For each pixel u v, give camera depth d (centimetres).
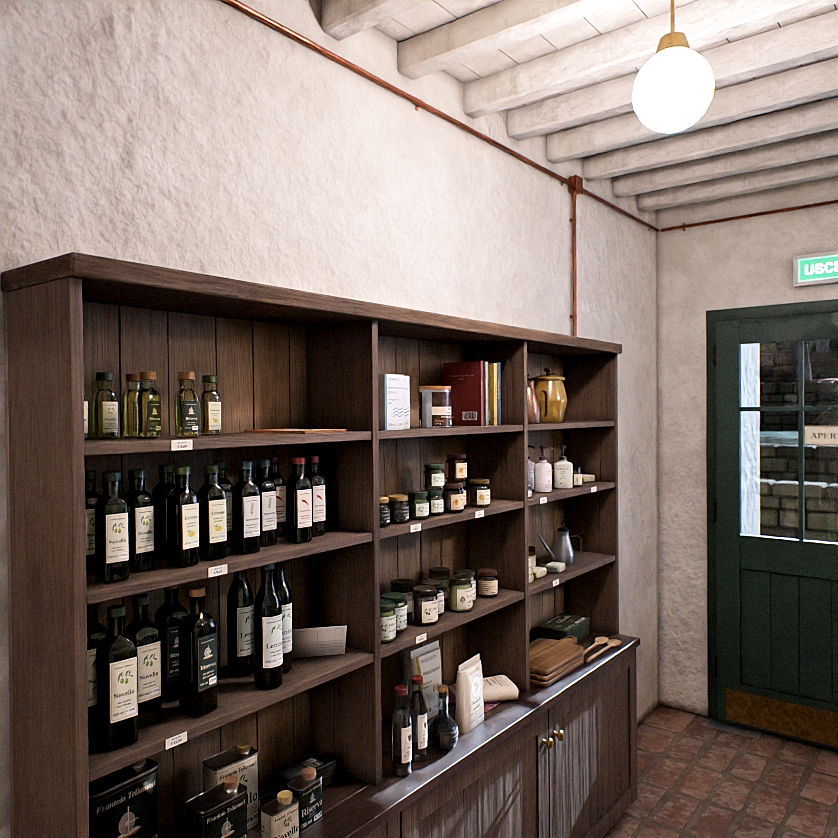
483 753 208.2
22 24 142.2
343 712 191.8
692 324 405.2
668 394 414.1
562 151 307.0
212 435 162.0
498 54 240.4
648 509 407.2
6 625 140.0
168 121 167.4
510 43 214.8
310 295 164.0
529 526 296.8
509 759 224.0
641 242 398.1
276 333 190.4
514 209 290.5
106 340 153.7
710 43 235.0
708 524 401.3
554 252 317.6
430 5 211.3
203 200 174.8
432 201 247.3
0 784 139.2
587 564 288.4
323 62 206.5
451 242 256.1
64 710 126.0
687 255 406.3
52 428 127.2
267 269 190.4
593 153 304.6
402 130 234.5
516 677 248.0
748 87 261.9
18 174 141.5
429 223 246.0
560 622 300.5
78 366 124.1
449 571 236.2
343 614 191.3
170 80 167.8
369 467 184.7
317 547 169.2
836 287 361.7
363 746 187.6
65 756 126.0
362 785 185.7
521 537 245.9
